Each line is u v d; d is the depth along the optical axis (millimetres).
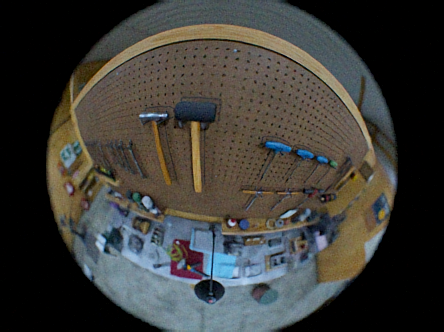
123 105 197
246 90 198
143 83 167
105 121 218
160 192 526
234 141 296
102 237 276
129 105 203
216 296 166
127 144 306
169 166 377
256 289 669
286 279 731
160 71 154
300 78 146
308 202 581
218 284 244
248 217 701
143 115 201
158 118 214
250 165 355
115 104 184
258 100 212
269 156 324
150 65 133
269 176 389
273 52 115
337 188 414
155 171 404
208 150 322
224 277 477
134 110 219
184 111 187
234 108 232
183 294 538
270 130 264
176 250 609
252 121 252
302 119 229
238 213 644
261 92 197
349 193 399
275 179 401
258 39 93
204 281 253
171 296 438
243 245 729
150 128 268
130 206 557
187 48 120
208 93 208
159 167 385
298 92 175
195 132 235
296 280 637
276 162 340
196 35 90
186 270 485
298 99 188
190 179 422
